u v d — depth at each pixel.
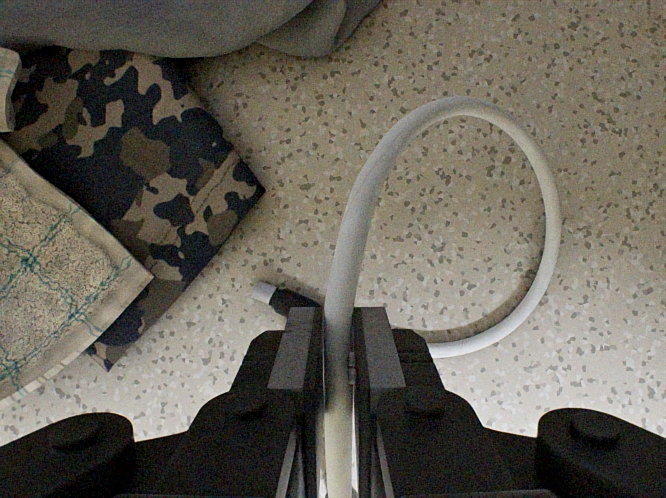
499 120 0.168
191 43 0.200
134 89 0.206
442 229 0.209
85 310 0.196
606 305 0.204
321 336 0.092
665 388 0.200
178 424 0.203
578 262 0.207
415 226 0.210
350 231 0.097
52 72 0.214
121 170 0.210
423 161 0.213
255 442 0.053
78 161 0.211
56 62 0.214
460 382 0.202
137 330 0.200
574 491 0.050
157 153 0.208
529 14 0.219
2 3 0.217
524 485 0.053
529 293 0.201
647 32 0.217
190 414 0.203
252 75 0.219
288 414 0.059
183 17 0.203
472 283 0.207
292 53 0.212
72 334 0.193
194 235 0.205
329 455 0.103
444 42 0.219
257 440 0.054
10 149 0.208
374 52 0.219
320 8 0.198
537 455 0.055
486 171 0.212
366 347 0.080
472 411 0.059
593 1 0.219
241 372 0.080
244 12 0.196
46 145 0.212
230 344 0.206
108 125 0.210
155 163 0.209
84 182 0.210
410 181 0.212
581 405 0.200
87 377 0.206
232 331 0.207
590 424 0.054
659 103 0.214
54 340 0.193
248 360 0.085
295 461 0.059
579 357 0.202
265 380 0.078
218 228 0.203
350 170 0.213
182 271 0.205
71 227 0.203
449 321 0.205
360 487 0.071
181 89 0.204
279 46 0.211
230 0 0.201
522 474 0.055
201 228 0.205
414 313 0.206
